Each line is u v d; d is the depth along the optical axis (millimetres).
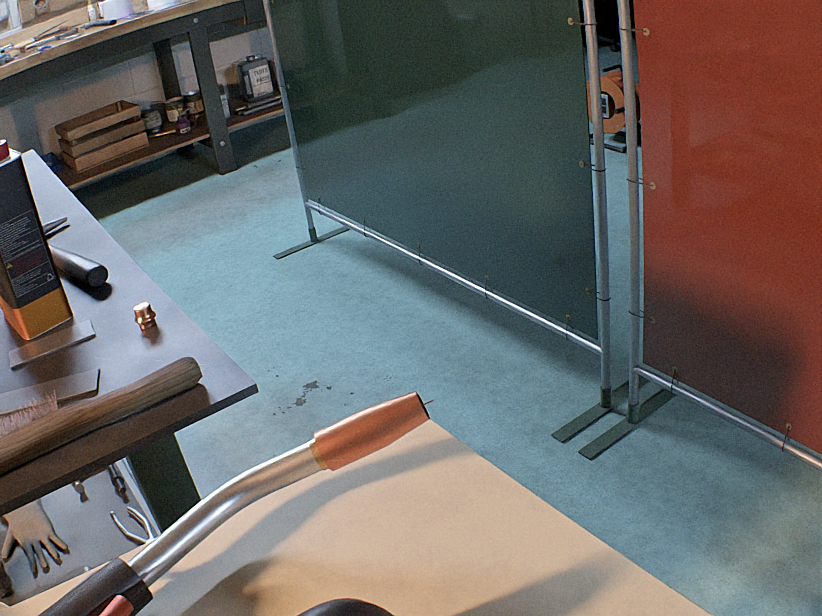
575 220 1734
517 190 1862
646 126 1450
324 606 289
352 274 2714
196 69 3599
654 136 1444
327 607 287
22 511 1447
